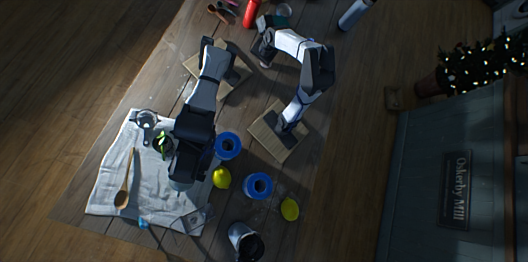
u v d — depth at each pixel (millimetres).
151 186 781
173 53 905
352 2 1331
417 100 2550
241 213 865
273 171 944
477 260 1311
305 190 976
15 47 1390
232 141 846
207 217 796
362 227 1960
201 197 827
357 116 2202
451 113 1851
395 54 2587
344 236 1883
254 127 943
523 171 1290
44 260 1235
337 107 2142
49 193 1300
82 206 706
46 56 1435
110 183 743
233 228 773
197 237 797
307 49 572
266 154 950
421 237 1659
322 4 1244
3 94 1323
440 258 1489
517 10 3208
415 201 1820
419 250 1633
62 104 1411
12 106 1326
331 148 2022
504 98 1509
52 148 1348
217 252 809
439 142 1842
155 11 1737
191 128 413
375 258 1926
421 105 2555
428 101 2611
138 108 819
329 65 606
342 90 2207
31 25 1443
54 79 1424
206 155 582
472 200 1459
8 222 1218
